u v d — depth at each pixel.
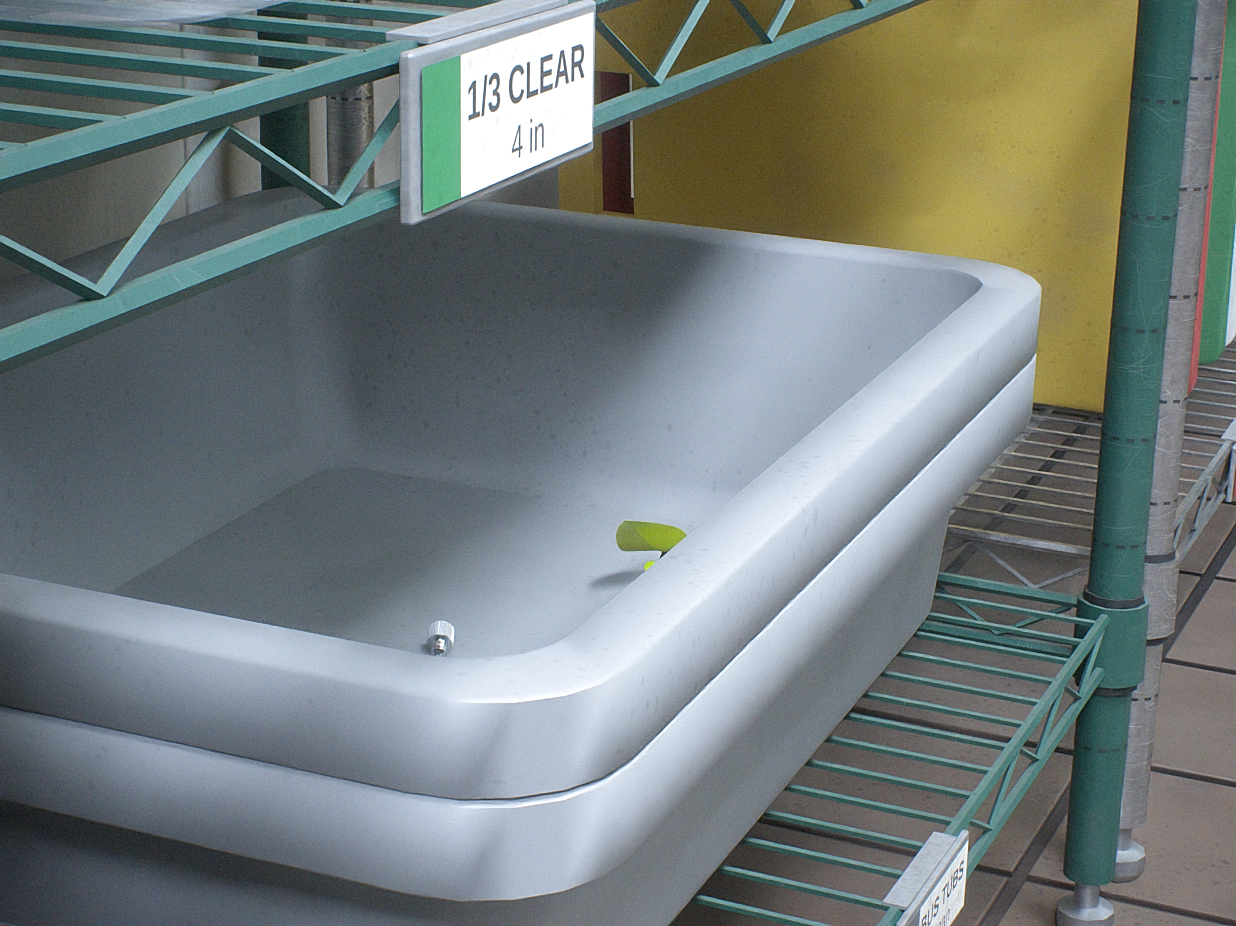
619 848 0.681
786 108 1.423
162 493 1.103
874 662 1.020
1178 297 1.157
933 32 1.370
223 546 1.100
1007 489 1.826
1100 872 1.184
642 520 1.144
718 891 1.235
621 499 1.162
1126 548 1.132
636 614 0.699
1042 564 1.679
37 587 0.709
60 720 0.696
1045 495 1.815
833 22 0.669
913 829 1.304
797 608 0.798
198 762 0.680
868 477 0.853
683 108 1.450
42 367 1.019
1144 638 1.150
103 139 0.372
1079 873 1.186
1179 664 1.530
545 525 1.134
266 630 0.682
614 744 0.667
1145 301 1.095
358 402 1.215
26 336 0.363
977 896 1.236
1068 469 1.873
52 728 0.697
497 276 1.174
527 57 0.490
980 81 1.370
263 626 0.685
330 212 0.439
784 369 1.127
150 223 0.390
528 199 1.620
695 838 0.835
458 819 0.654
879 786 1.352
